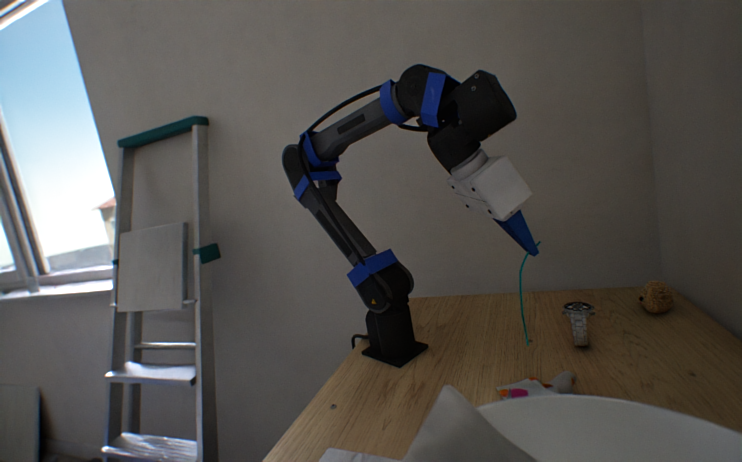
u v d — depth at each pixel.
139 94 1.246
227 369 1.344
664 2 0.635
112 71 1.270
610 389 0.450
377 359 0.629
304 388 1.231
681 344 0.516
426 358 0.606
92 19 1.258
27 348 1.814
